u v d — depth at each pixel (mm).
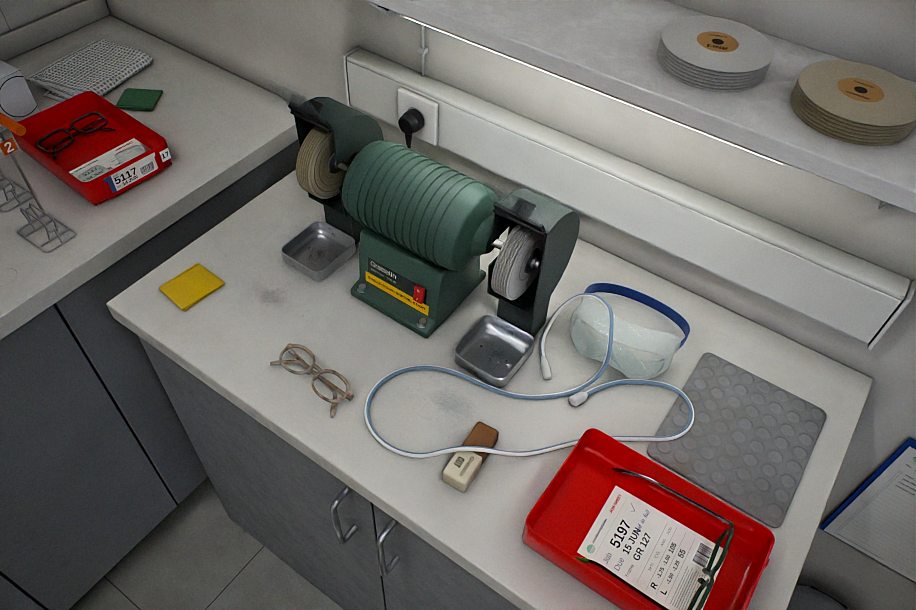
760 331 1071
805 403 983
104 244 1144
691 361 1029
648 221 1033
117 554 1584
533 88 1058
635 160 1031
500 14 821
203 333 1031
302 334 1036
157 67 1493
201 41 1490
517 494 882
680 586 806
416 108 1157
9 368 1116
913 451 1053
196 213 1297
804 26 787
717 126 705
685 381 1005
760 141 688
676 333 1063
